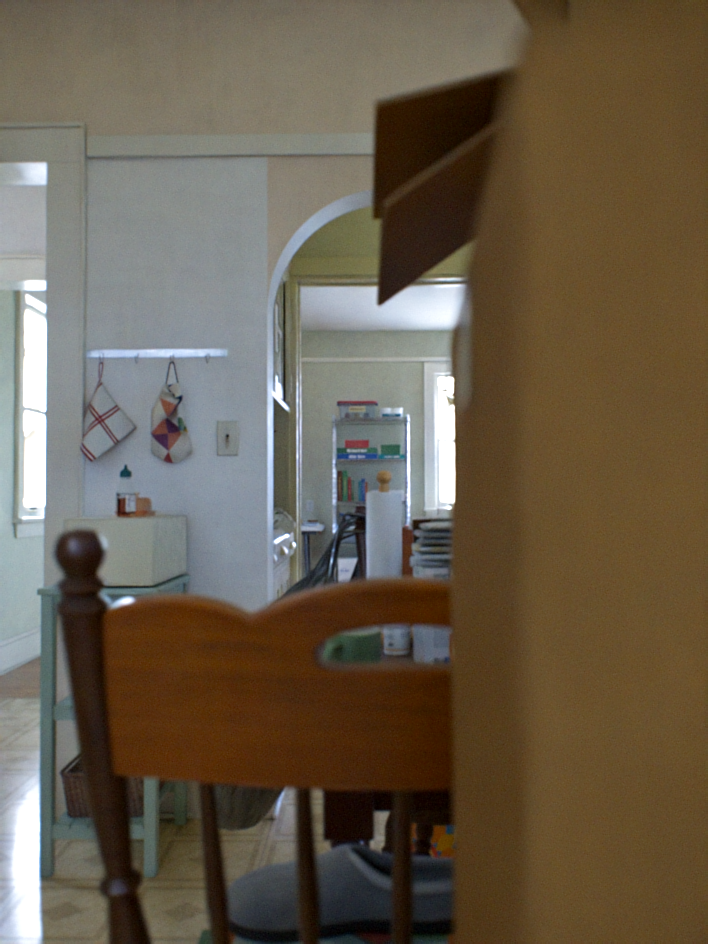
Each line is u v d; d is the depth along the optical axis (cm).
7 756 338.1
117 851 62.9
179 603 59.5
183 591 268.8
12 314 516.2
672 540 16.2
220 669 59.9
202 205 280.6
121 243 280.6
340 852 93.2
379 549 169.4
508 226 18.3
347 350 885.4
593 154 16.6
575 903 16.1
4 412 504.3
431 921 90.5
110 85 282.3
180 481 277.9
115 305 280.0
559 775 16.2
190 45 282.4
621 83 16.6
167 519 248.2
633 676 16.2
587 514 16.4
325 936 89.8
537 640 16.3
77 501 276.1
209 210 280.5
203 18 282.6
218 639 59.7
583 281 16.5
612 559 16.3
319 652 157.9
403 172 77.0
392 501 169.9
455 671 42.1
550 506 16.4
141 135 279.8
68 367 277.5
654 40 16.6
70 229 279.0
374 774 59.7
